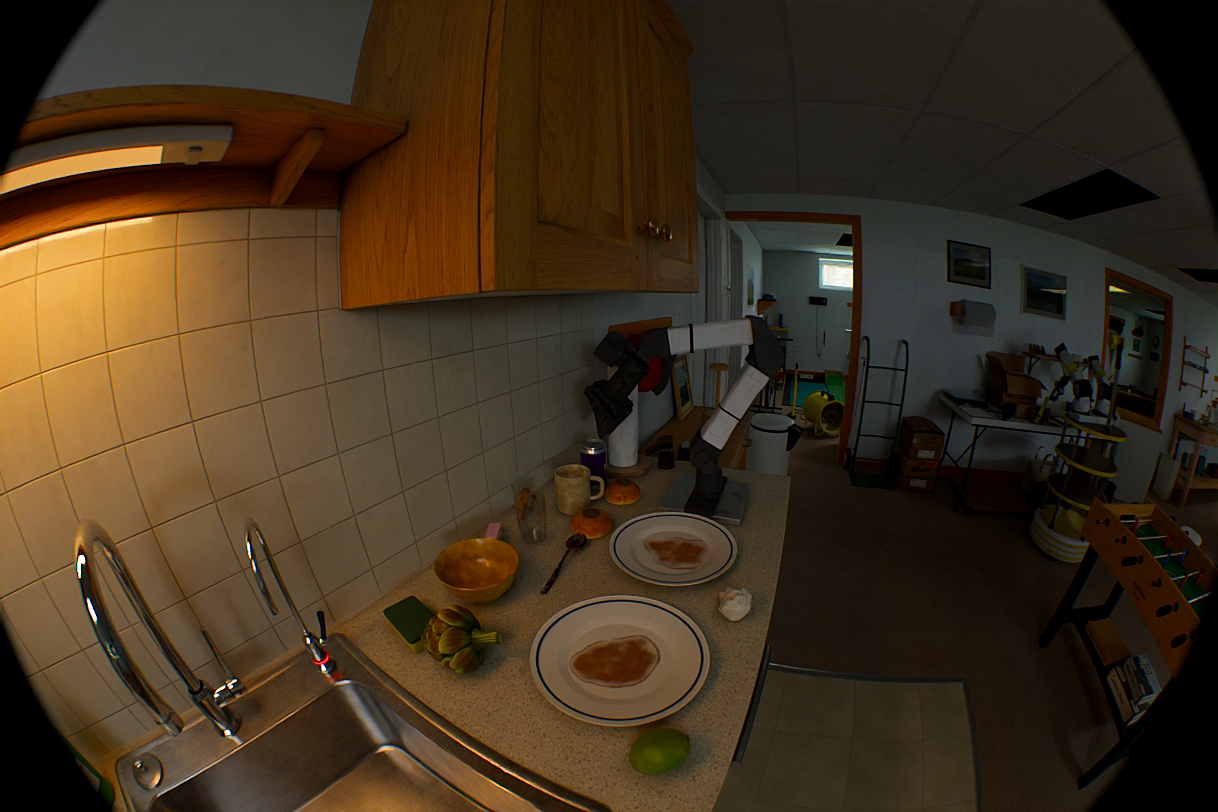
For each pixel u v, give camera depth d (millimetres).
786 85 1162
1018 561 1365
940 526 1966
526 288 397
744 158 2143
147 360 240
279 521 421
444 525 730
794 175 2331
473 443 795
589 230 511
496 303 815
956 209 2124
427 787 352
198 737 175
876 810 519
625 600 589
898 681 1008
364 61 384
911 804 476
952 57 585
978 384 2370
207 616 289
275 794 210
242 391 370
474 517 809
